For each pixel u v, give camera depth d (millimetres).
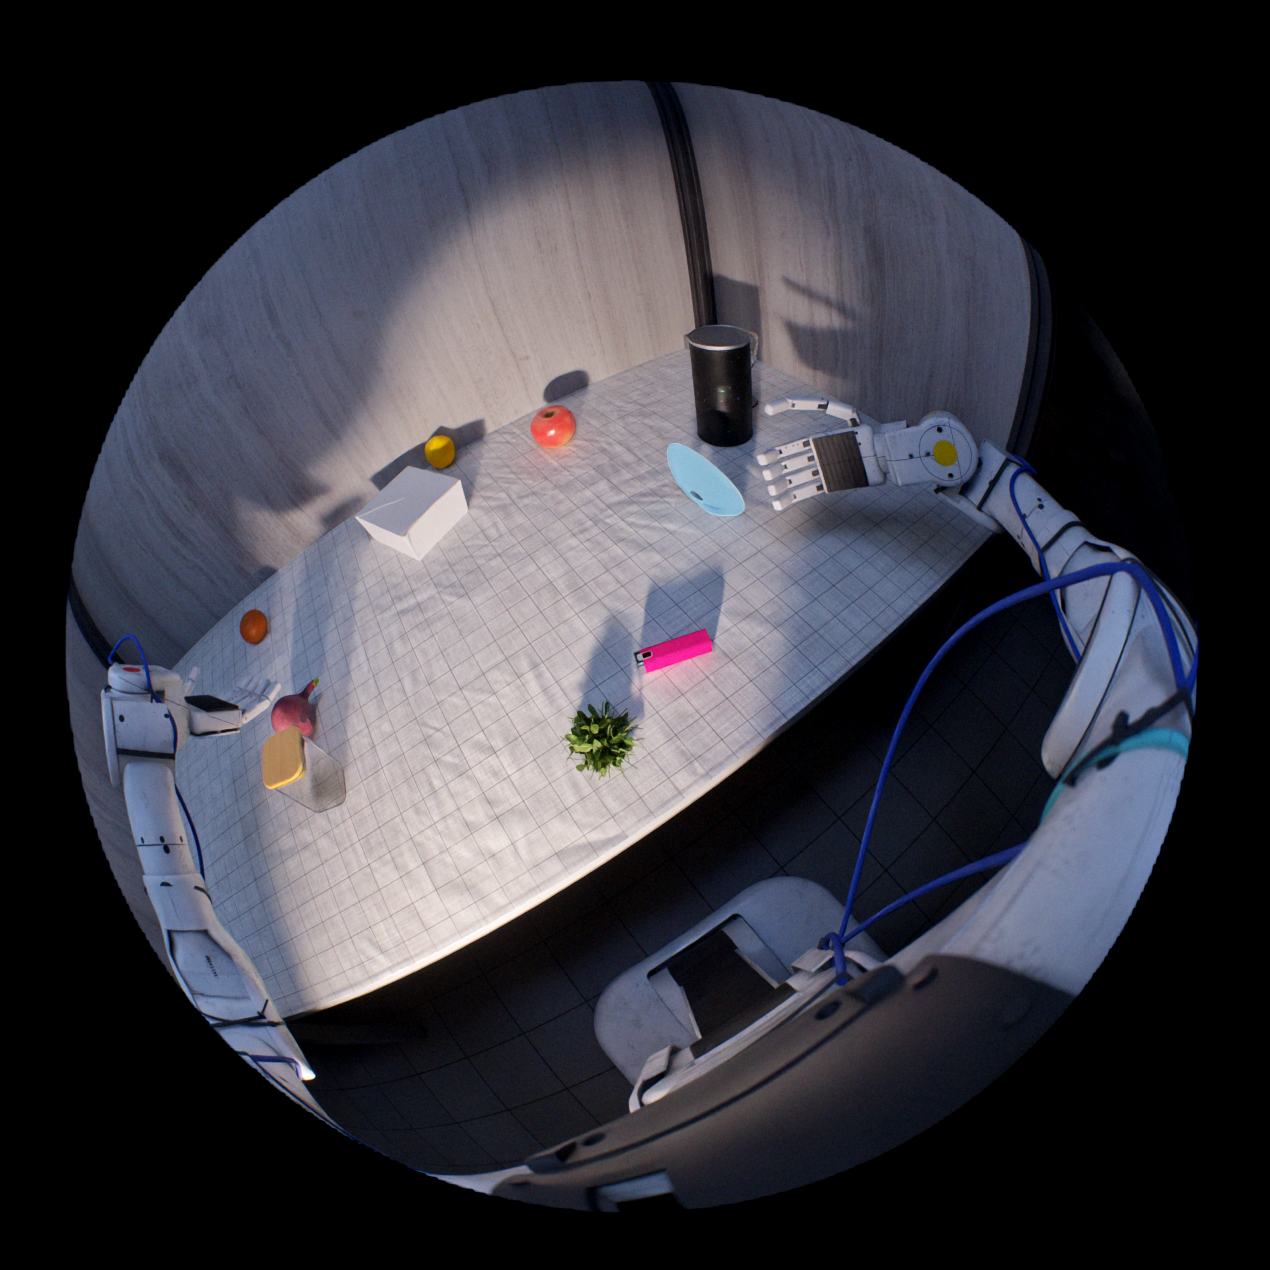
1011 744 1239
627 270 887
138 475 516
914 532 699
